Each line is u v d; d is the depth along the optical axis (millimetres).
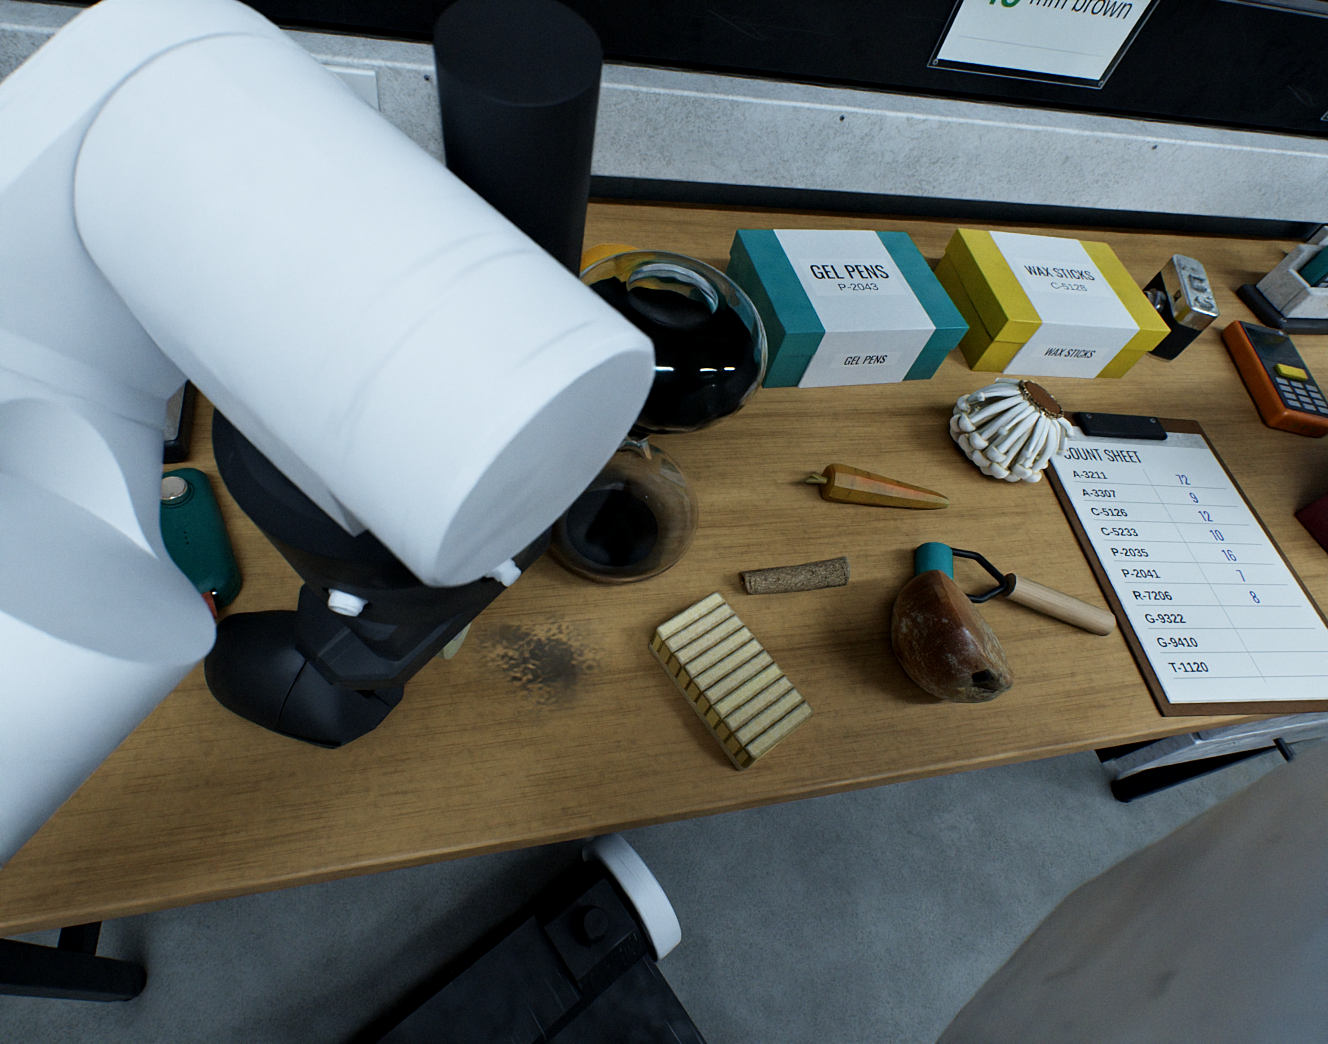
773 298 691
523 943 1028
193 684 472
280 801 444
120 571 160
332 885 1190
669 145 762
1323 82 887
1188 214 1087
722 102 736
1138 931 94
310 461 135
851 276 733
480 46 149
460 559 141
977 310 792
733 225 879
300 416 129
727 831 1353
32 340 151
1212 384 878
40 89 132
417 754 474
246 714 455
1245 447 821
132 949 1096
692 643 520
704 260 829
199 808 434
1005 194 898
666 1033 1018
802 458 685
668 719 518
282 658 449
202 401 596
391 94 670
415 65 656
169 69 132
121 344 168
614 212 848
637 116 731
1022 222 1014
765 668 520
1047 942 133
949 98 828
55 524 156
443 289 123
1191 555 700
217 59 135
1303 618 681
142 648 143
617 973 1035
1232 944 68
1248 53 835
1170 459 775
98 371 168
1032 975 124
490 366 119
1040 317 757
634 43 701
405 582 208
